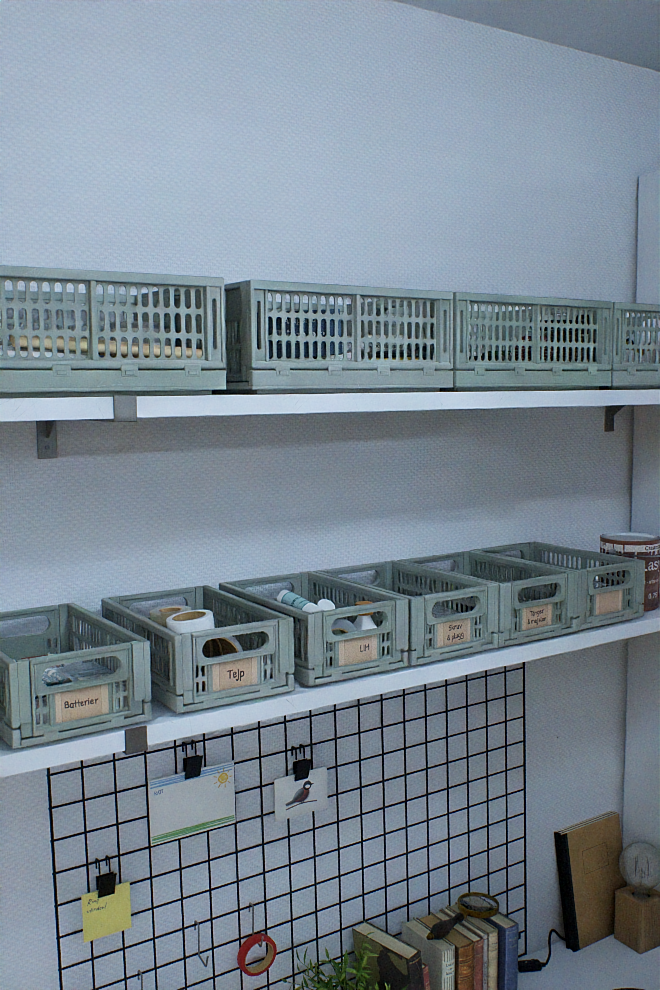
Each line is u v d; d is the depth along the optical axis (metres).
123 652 1.165
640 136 2.022
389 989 1.620
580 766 2.085
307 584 1.609
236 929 1.638
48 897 1.450
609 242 1.997
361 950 1.619
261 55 1.526
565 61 1.887
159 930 1.558
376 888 1.800
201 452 1.528
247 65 1.514
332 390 1.305
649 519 2.049
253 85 1.522
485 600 1.485
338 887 1.751
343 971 1.602
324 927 1.741
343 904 1.761
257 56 1.522
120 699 1.174
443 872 1.890
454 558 1.776
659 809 2.076
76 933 1.459
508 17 1.731
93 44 1.378
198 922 1.575
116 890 1.484
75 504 1.422
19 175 1.338
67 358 1.097
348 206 1.639
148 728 1.189
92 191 1.396
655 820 2.087
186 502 1.521
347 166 1.631
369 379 1.320
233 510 1.568
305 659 1.330
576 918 2.042
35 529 1.393
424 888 1.867
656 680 2.061
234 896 1.631
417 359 1.390
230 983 1.641
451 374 1.400
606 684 2.109
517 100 1.827
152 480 1.486
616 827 2.131
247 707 1.264
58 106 1.359
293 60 1.558
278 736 1.652
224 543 1.564
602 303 1.556
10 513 1.371
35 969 1.448
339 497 1.679
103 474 1.442
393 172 1.684
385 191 1.678
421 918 1.809
